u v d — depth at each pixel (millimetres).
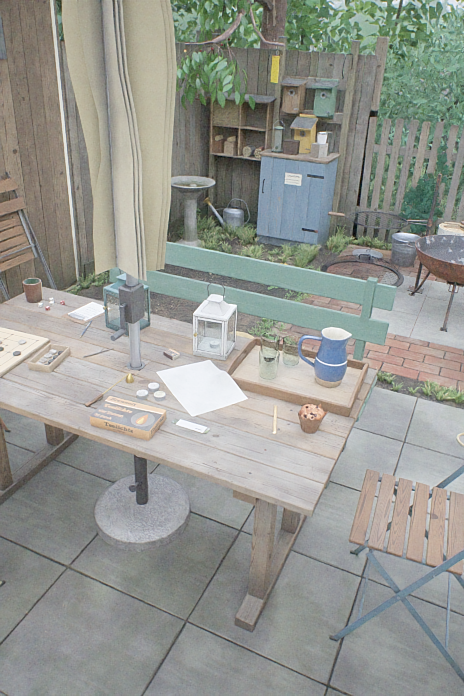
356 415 1866
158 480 2511
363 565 2247
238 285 4693
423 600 2121
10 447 2779
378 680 1844
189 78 4862
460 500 1940
